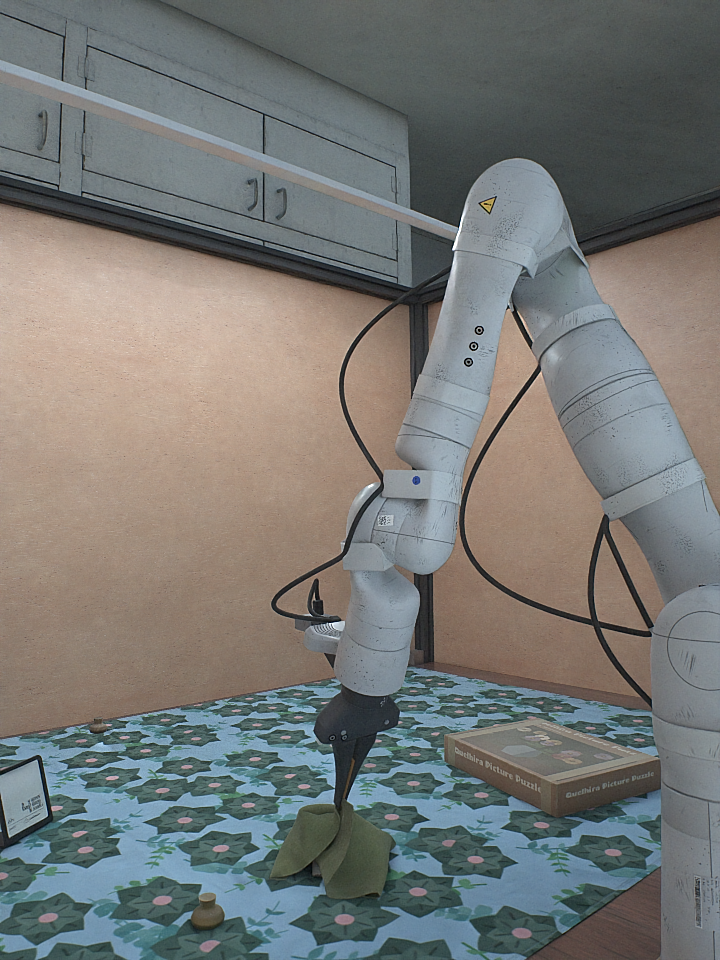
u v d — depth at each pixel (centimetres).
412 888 76.9
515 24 185.7
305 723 143.3
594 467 62.1
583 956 63.7
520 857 83.7
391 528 67.1
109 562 149.9
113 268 153.0
